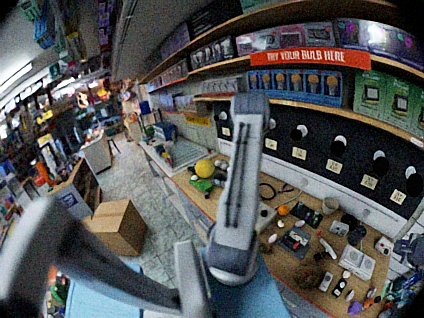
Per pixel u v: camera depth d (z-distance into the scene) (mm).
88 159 3305
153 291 162
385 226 321
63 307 370
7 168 2838
